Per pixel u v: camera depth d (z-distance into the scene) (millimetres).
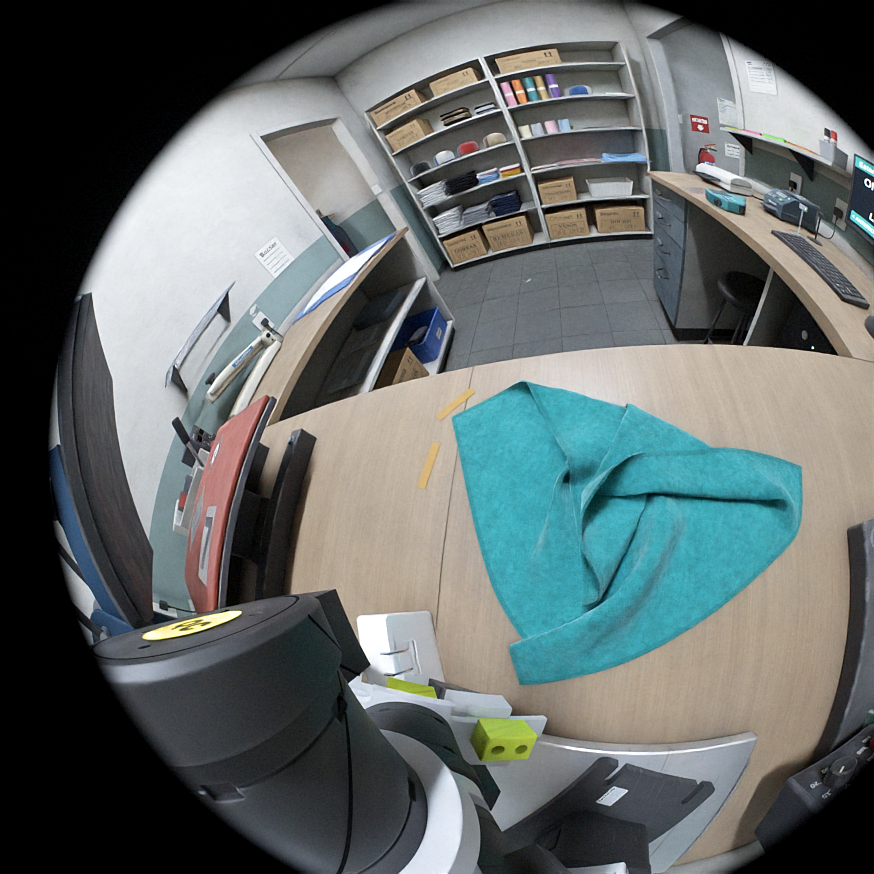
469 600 225
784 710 79
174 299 309
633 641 170
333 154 1015
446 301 2098
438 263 2377
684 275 898
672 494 199
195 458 381
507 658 193
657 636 165
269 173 445
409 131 920
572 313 1567
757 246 325
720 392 231
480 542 243
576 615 193
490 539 241
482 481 268
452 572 240
